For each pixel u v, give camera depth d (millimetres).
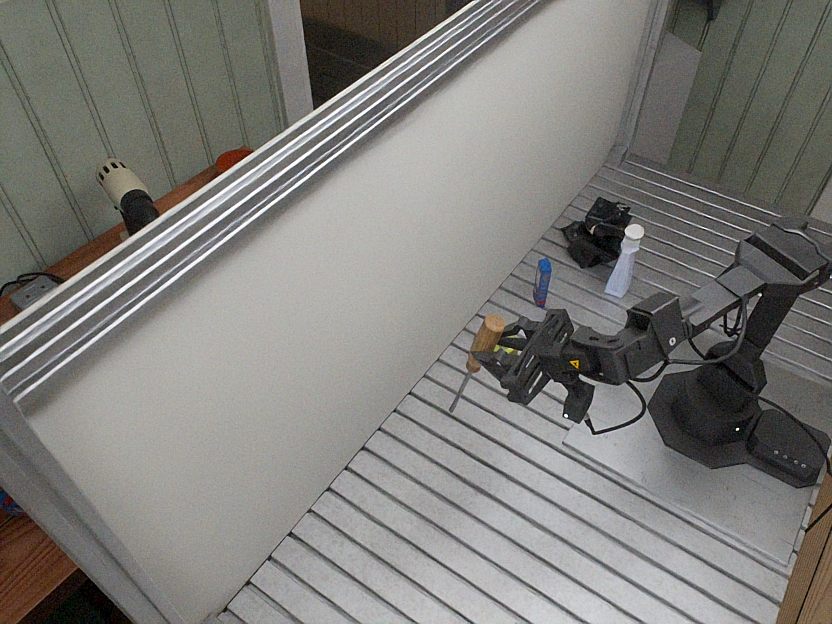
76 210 1346
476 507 1156
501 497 1168
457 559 1097
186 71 1405
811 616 1719
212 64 1448
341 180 809
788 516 1134
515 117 1167
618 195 1715
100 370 618
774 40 2144
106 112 1301
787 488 1167
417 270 1102
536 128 1273
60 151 1262
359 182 844
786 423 1191
